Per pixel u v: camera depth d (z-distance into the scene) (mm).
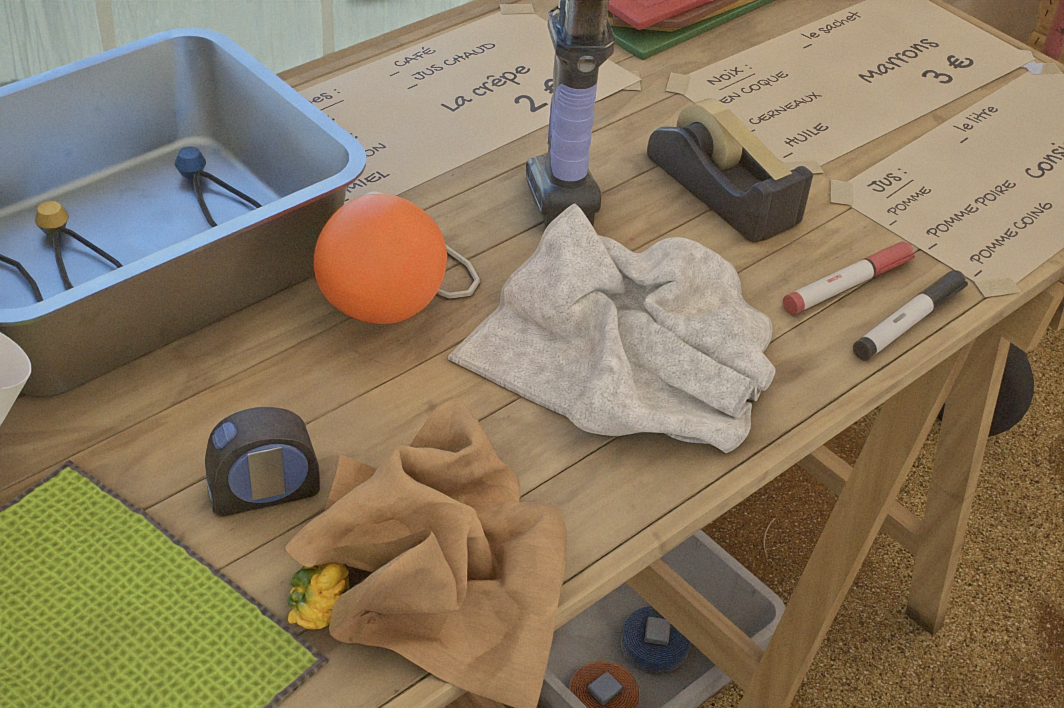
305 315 1102
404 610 866
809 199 1255
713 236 1208
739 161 1249
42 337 969
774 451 1029
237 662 866
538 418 1037
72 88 1154
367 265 1010
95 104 1176
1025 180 1297
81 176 1200
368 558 859
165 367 1050
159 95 1213
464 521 873
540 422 1035
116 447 990
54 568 906
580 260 1079
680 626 1638
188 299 1046
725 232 1213
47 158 1170
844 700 1770
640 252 1185
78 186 1197
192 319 1064
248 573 919
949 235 1229
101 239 1150
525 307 1092
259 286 1093
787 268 1183
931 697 1782
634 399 1005
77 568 907
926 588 1782
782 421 1052
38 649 860
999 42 1475
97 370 1029
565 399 1047
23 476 965
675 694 1756
